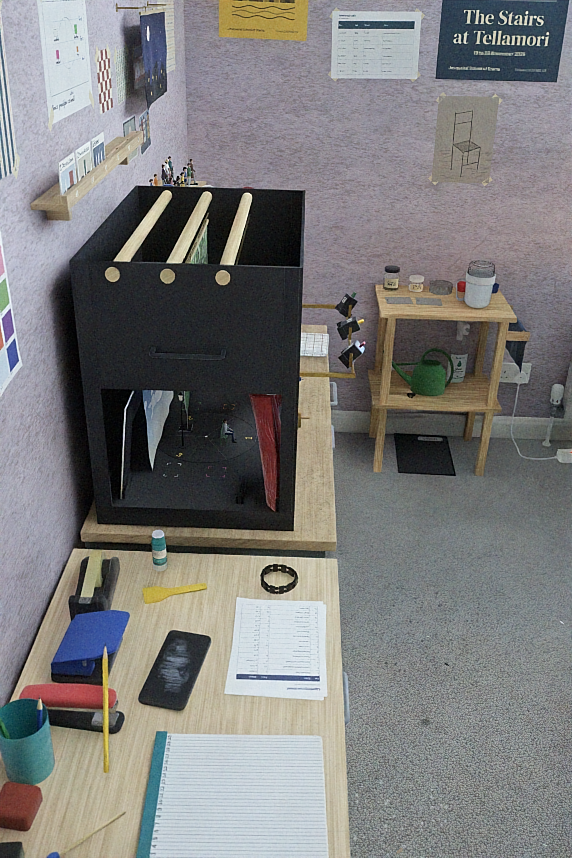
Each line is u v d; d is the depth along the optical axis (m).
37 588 1.338
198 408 1.879
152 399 1.629
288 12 2.643
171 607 1.346
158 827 0.985
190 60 2.726
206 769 1.061
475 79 2.726
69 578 1.403
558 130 2.802
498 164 2.865
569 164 2.857
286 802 1.021
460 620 2.403
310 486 1.681
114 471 1.630
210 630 1.300
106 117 1.684
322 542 1.518
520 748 1.997
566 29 2.644
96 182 1.395
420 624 2.384
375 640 2.321
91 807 1.013
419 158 2.863
